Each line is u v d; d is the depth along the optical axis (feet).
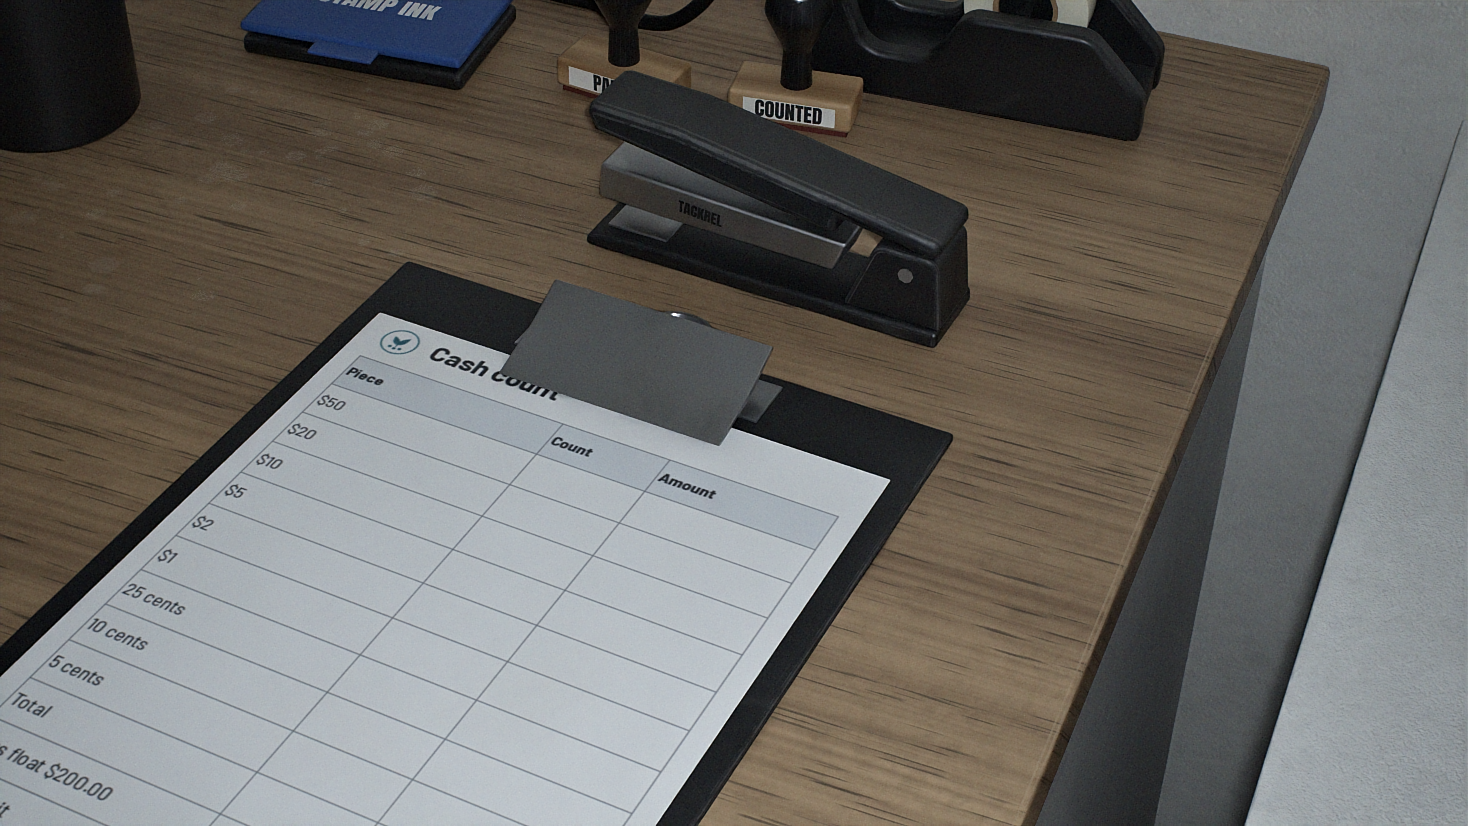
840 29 3.219
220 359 2.780
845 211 2.754
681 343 2.725
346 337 2.796
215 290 2.890
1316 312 3.644
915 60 3.214
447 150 3.149
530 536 2.520
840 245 2.808
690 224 2.899
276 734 2.287
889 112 3.243
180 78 3.287
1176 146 3.184
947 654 2.407
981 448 2.670
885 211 2.752
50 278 2.904
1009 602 2.470
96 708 2.311
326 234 2.989
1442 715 2.417
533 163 3.127
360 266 2.934
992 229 3.020
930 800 2.250
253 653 2.374
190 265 2.931
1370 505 2.676
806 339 2.828
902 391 2.751
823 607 2.441
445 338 2.796
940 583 2.491
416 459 2.618
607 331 2.751
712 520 2.545
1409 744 2.384
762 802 2.245
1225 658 4.149
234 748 2.272
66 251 2.951
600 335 2.750
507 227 3.007
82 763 2.253
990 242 2.996
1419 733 2.396
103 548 2.516
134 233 2.984
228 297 2.878
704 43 3.385
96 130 3.139
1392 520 2.656
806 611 2.436
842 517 2.552
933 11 3.323
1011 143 3.184
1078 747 2.806
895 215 2.750
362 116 3.214
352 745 2.277
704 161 2.807
